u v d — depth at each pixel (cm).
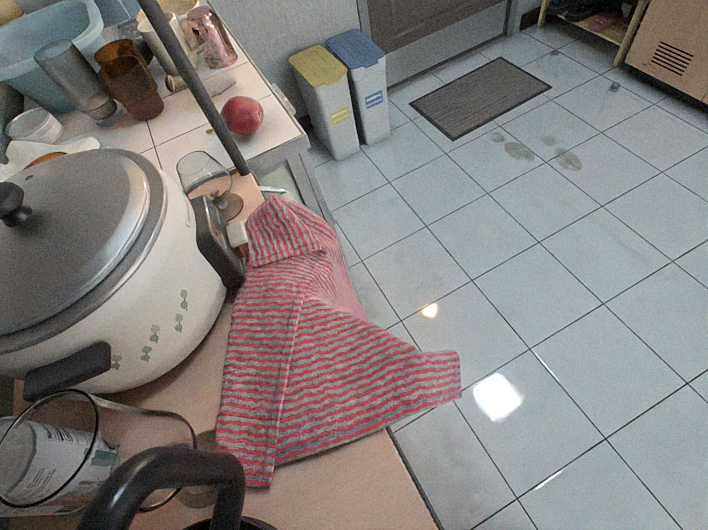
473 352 122.5
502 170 161.8
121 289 33.1
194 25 74.6
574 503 97.9
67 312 31.6
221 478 28.4
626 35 173.8
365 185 169.5
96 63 78.0
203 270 41.8
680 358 112.2
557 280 131.2
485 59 205.7
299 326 43.6
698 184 143.0
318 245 51.5
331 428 38.0
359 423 38.4
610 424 106.0
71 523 38.1
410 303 135.2
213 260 43.0
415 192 162.7
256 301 46.0
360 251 150.7
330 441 37.5
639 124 163.6
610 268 130.6
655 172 149.0
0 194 32.6
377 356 41.6
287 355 41.6
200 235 41.1
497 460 105.6
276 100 72.1
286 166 70.2
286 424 38.7
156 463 21.8
